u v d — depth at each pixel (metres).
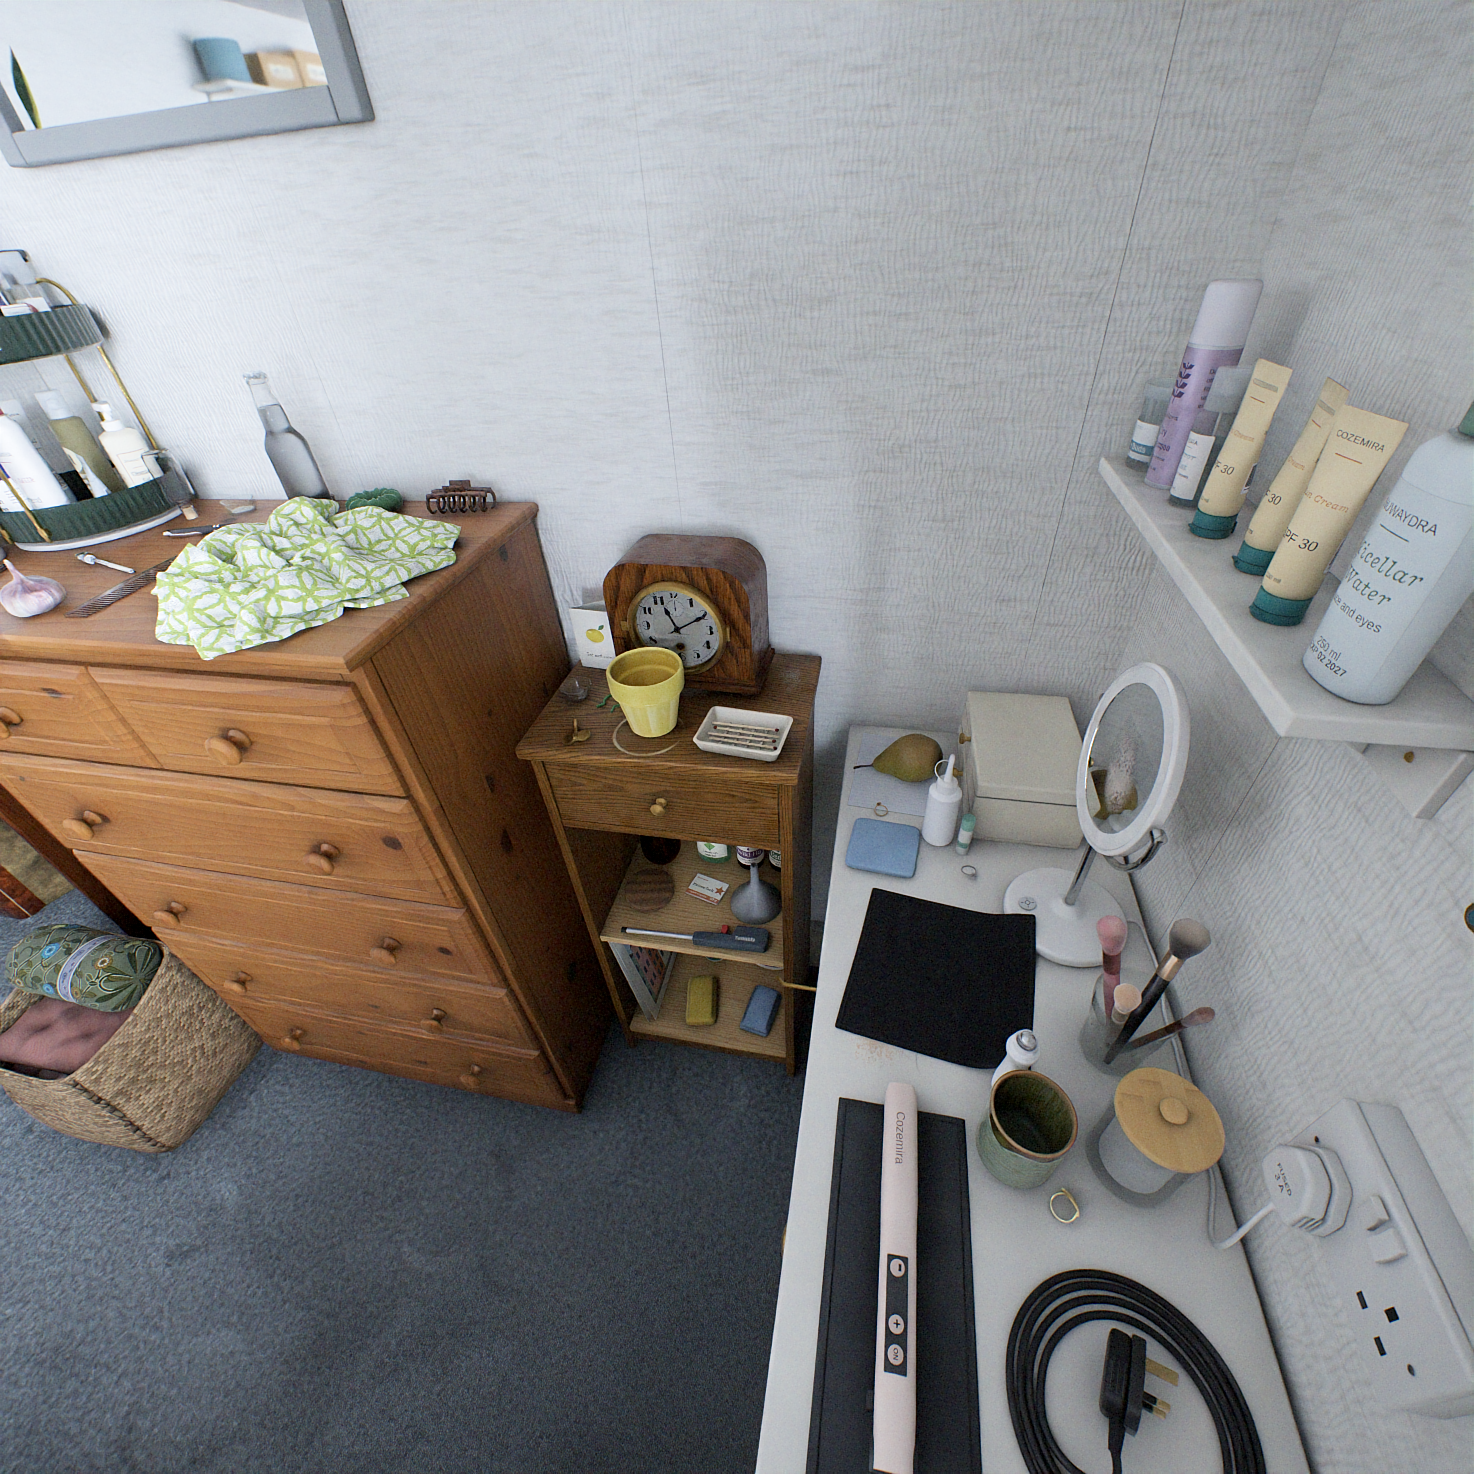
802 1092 1.395
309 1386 1.066
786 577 1.007
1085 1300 0.527
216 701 0.745
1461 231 0.427
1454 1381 0.330
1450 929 0.398
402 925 0.992
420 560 0.792
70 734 0.848
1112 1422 0.458
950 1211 0.582
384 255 0.834
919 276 0.741
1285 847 0.564
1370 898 0.464
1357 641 0.385
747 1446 0.990
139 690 0.761
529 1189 1.279
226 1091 1.454
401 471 1.022
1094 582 0.919
